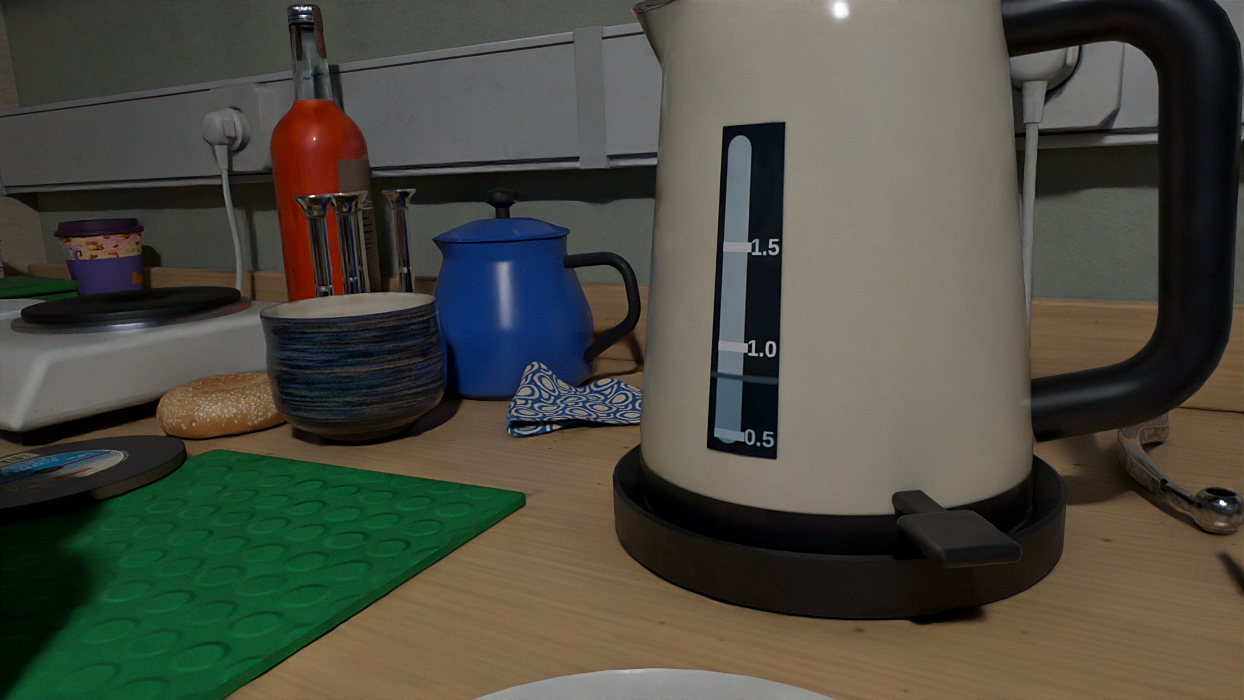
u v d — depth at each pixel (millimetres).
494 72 703
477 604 316
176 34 953
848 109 282
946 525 265
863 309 288
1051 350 545
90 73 1046
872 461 293
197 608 311
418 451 495
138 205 1050
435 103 740
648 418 350
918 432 293
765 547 308
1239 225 509
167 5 951
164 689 261
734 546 301
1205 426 481
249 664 273
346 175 713
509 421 510
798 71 285
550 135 688
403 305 561
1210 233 295
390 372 486
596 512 396
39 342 554
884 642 280
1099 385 320
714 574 308
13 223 1142
